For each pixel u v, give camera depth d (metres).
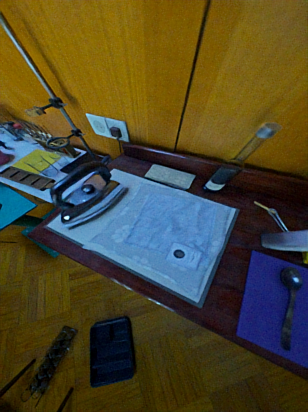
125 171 0.483
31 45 0.310
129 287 0.295
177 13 0.191
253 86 0.230
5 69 0.405
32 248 1.168
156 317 0.914
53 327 0.892
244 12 0.170
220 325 0.260
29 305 0.956
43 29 0.272
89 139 0.583
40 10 0.246
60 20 0.248
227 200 0.413
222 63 0.219
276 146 0.306
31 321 0.909
